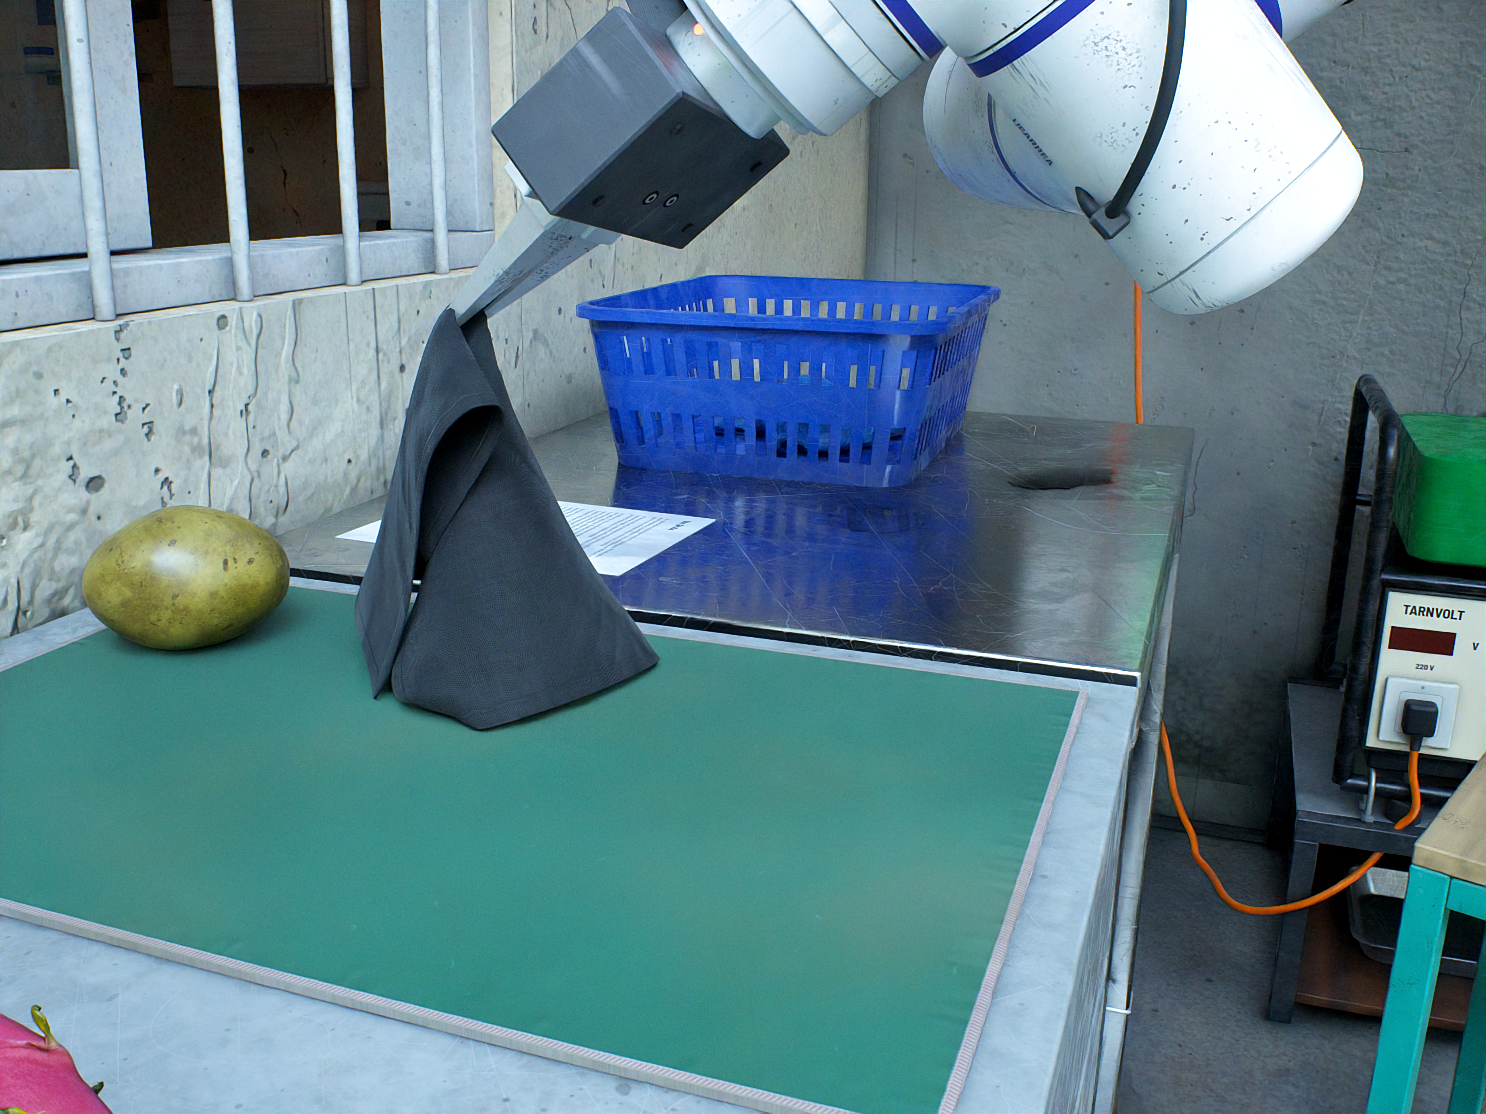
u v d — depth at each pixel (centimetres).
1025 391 228.2
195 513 66.4
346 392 98.9
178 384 82.7
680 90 49.7
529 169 52.0
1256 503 220.2
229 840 49.1
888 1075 36.9
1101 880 50.9
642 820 51.2
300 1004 40.2
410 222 120.2
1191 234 52.8
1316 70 201.0
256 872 47.0
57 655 67.0
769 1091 36.2
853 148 217.5
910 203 226.5
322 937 43.1
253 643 69.2
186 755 56.1
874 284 134.3
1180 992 187.3
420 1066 37.5
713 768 55.7
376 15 250.3
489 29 116.3
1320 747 194.3
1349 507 205.4
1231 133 50.6
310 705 61.4
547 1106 36.0
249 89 257.9
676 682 64.8
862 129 221.3
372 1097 36.2
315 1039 38.6
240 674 65.0
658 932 43.7
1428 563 195.4
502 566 59.5
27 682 63.5
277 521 93.1
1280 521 219.6
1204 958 195.5
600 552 87.1
